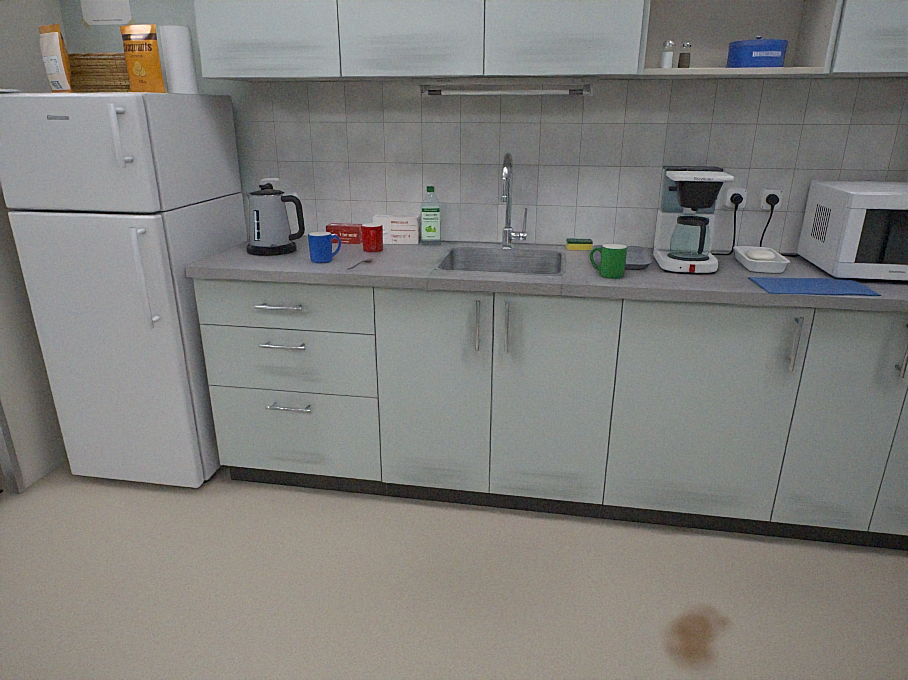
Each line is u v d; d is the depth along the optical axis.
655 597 1.914
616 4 1.862
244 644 1.746
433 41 1.984
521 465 2.194
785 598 1.910
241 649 1.730
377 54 2.027
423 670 1.666
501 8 1.919
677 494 2.127
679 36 2.126
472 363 2.092
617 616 1.843
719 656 1.708
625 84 2.216
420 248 2.392
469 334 2.059
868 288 1.844
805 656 1.709
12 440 2.381
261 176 2.566
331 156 2.488
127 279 2.123
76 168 2.014
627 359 1.994
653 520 2.246
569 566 2.043
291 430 2.312
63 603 1.890
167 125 2.068
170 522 2.259
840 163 2.184
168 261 2.119
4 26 2.240
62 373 2.308
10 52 2.271
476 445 2.198
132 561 2.065
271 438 2.340
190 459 2.343
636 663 1.687
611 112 2.255
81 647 1.736
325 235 2.136
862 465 1.979
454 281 1.969
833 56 1.829
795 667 1.675
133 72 2.102
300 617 1.838
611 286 1.889
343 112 2.420
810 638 1.766
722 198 2.290
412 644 1.746
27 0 2.328
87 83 2.188
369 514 2.304
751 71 1.877
